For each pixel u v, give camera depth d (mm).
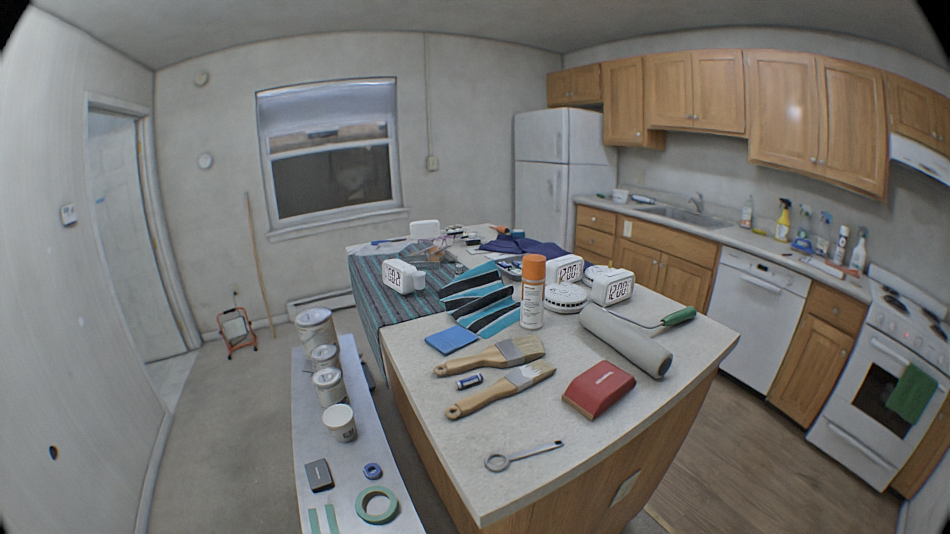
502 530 548
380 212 2697
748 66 1171
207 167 1845
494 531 602
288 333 2450
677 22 1555
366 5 1584
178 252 1947
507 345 625
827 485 726
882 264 804
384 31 2110
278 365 2040
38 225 396
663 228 1874
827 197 1127
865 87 497
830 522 542
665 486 1115
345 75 2136
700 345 602
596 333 647
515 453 406
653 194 2467
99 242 910
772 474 963
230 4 1006
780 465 986
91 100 622
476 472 384
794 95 969
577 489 476
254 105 1887
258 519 973
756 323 1381
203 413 1505
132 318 1709
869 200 825
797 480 859
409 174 2711
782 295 1208
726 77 1333
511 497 346
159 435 1165
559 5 1697
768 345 1315
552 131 2439
